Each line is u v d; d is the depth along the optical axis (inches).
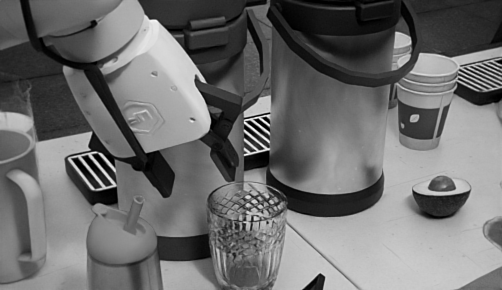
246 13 34.34
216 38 31.86
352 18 35.46
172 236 35.89
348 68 36.63
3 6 21.15
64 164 44.06
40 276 35.28
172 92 27.28
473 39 153.01
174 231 35.77
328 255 37.21
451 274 36.19
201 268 36.04
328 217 40.06
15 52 140.57
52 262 36.19
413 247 37.96
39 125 116.23
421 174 44.17
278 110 39.02
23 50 141.53
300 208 40.04
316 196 39.56
